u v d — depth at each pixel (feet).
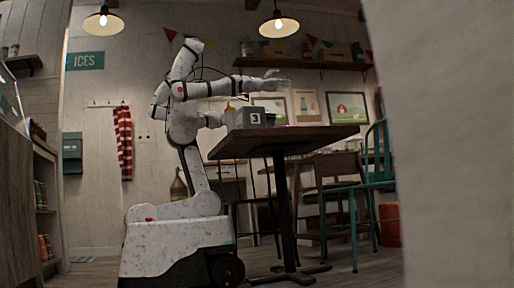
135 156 11.825
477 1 1.177
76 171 10.712
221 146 5.734
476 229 1.272
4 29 7.757
